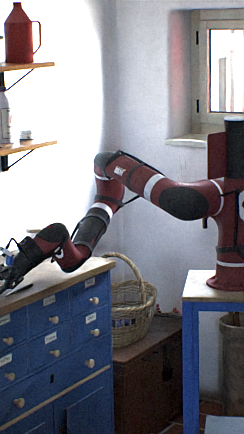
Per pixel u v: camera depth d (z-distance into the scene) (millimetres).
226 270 3595
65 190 4387
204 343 4672
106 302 3906
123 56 4619
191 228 4595
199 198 3488
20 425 3494
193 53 4648
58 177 4333
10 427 3446
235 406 4333
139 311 4213
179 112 4617
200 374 4715
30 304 3481
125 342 4227
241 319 4444
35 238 3501
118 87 4661
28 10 4051
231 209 3569
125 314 4151
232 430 3778
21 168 4105
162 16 4473
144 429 4237
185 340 3541
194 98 4688
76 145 4428
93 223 3702
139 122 4638
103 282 3875
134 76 4607
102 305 3883
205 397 4724
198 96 4675
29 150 4140
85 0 4388
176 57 4547
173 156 4575
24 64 3697
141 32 4545
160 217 4672
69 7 4291
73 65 4354
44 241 3485
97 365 3891
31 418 3547
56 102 4271
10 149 3670
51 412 3650
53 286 3556
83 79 4429
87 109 4477
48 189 4278
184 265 4651
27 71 4081
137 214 4737
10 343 3353
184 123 4667
